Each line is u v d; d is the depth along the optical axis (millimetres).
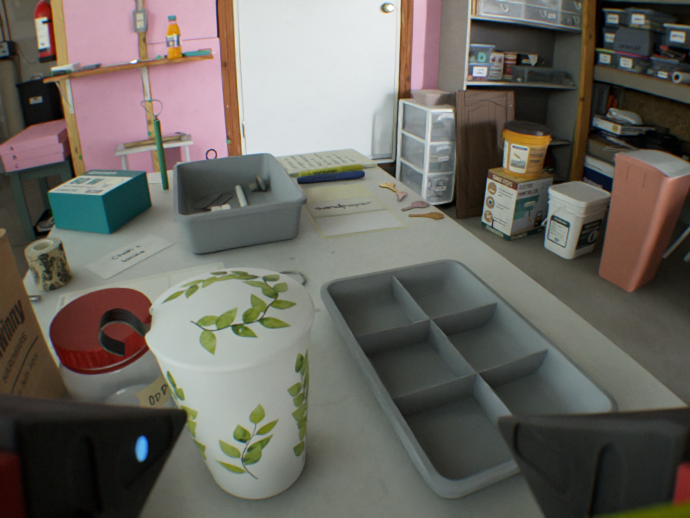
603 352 381
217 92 2278
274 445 231
